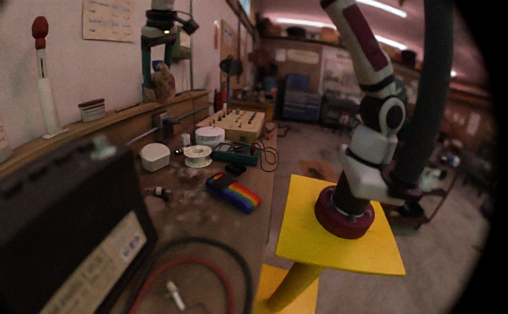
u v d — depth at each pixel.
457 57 1.647
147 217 0.245
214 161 0.572
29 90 0.248
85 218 0.133
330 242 0.309
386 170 0.225
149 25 0.257
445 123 3.967
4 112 0.187
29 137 0.275
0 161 0.147
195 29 0.268
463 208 0.933
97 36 0.411
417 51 3.223
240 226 0.324
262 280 0.917
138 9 0.538
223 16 1.492
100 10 0.374
